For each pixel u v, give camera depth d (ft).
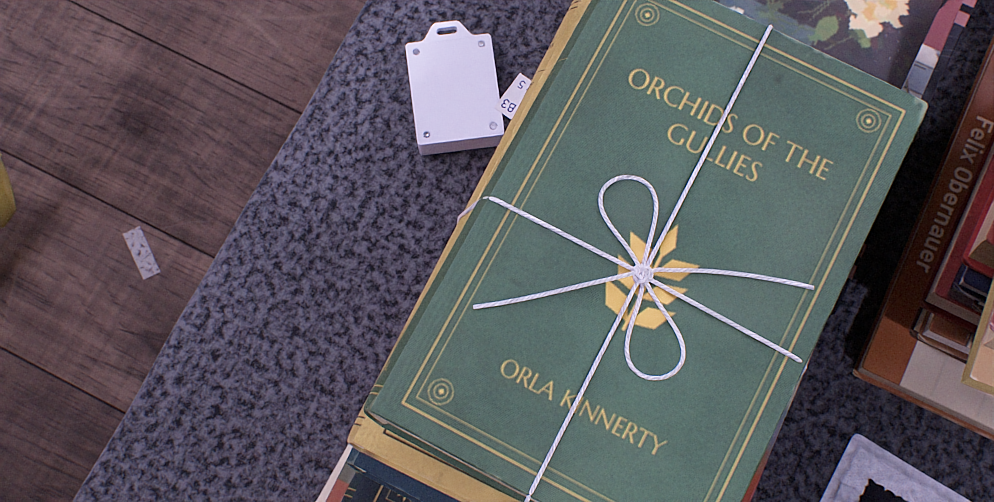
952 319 2.932
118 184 5.958
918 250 3.221
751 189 2.021
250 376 3.232
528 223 2.005
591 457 1.908
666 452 1.911
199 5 6.199
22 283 5.831
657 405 1.929
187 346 3.252
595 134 2.044
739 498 1.893
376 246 3.323
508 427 1.920
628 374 1.942
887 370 3.140
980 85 3.340
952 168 3.279
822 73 2.073
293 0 6.207
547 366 1.945
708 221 2.006
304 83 6.093
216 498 3.152
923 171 3.381
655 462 1.907
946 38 3.355
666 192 2.019
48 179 5.963
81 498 3.154
